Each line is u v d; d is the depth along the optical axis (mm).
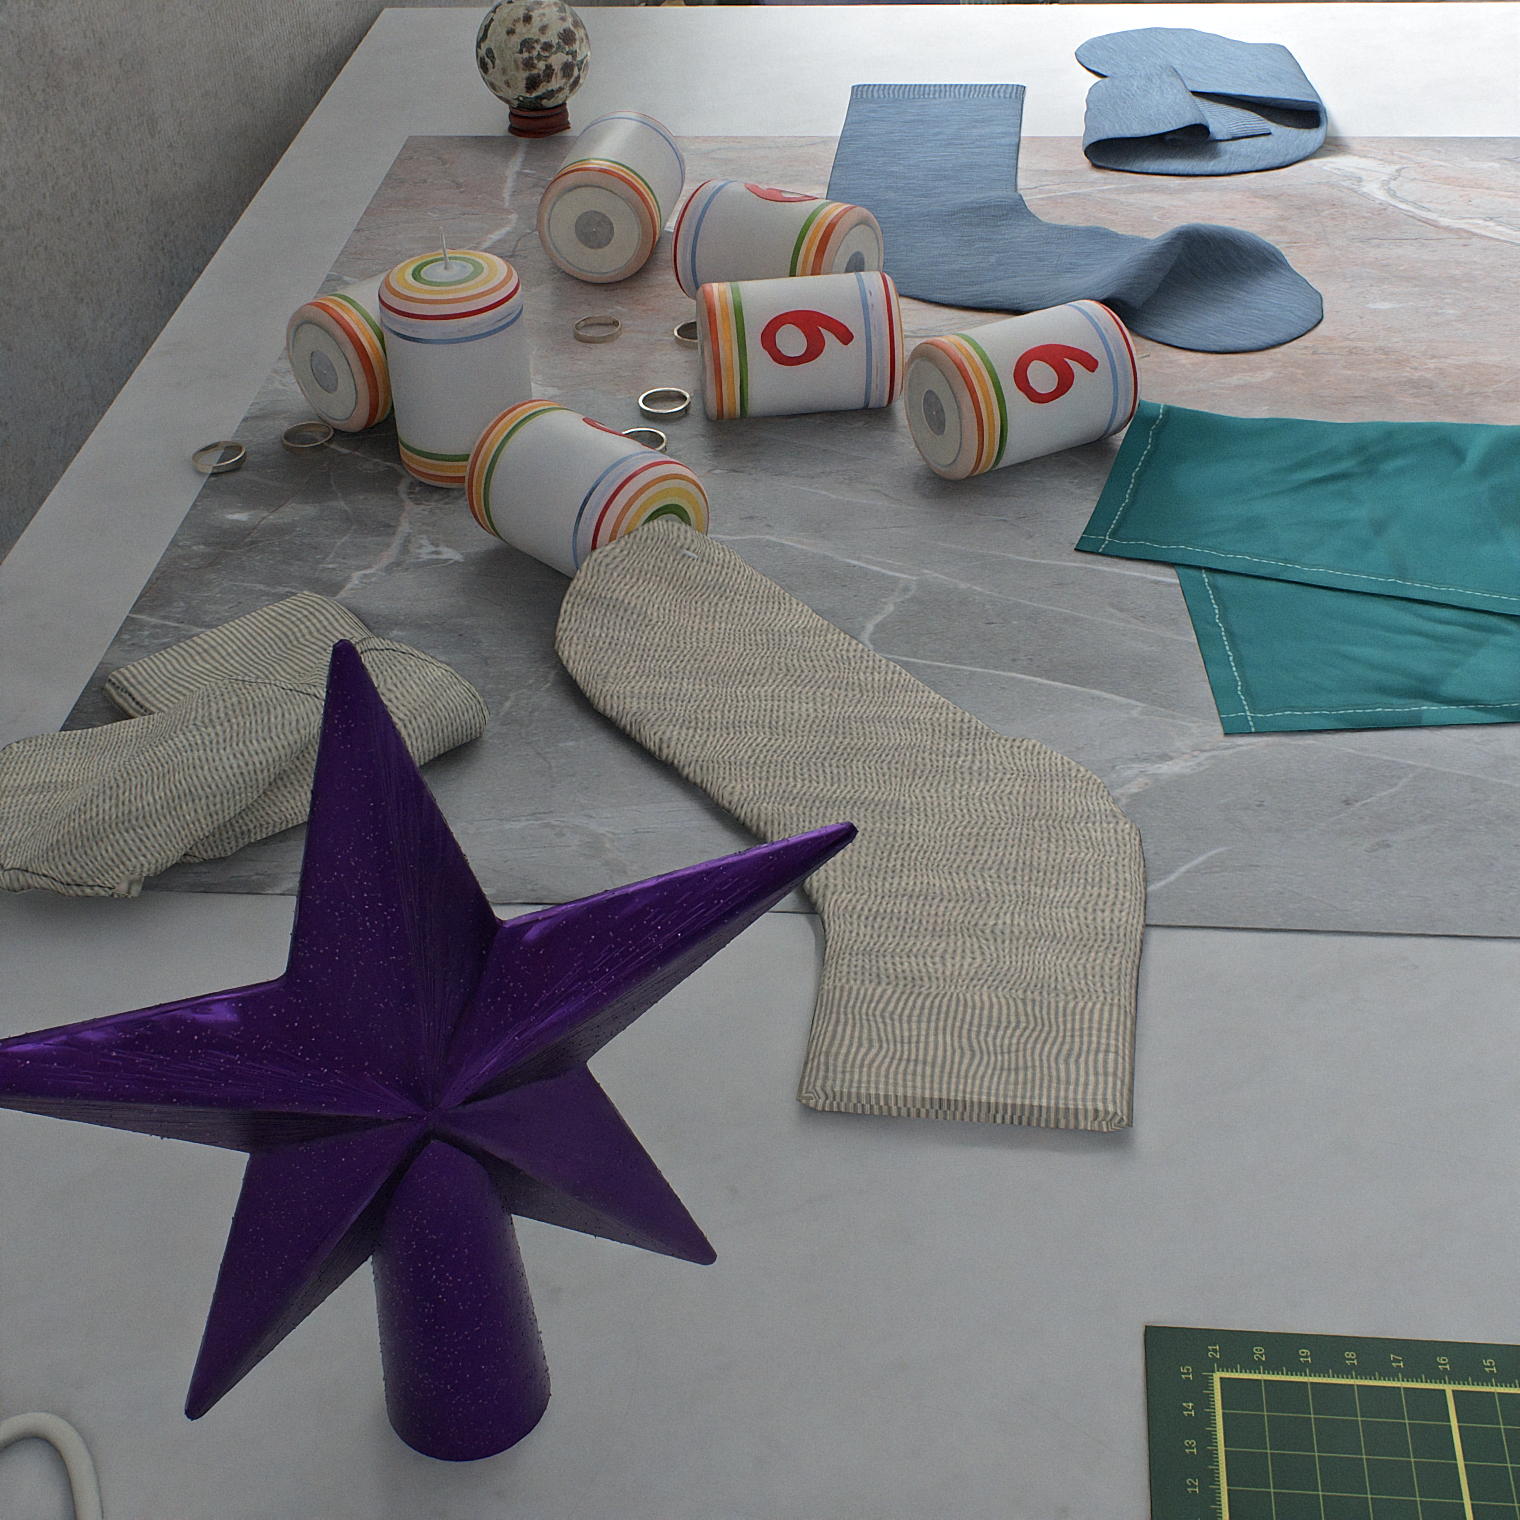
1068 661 760
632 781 716
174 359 965
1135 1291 549
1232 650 759
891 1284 553
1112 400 847
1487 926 647
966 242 1021
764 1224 570
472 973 458
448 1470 516
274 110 1220
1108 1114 586
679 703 734
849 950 637
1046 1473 509
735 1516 503
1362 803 694
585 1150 494
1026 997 620
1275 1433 512
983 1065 600
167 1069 444
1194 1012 625
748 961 649
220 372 954
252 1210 476
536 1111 481
